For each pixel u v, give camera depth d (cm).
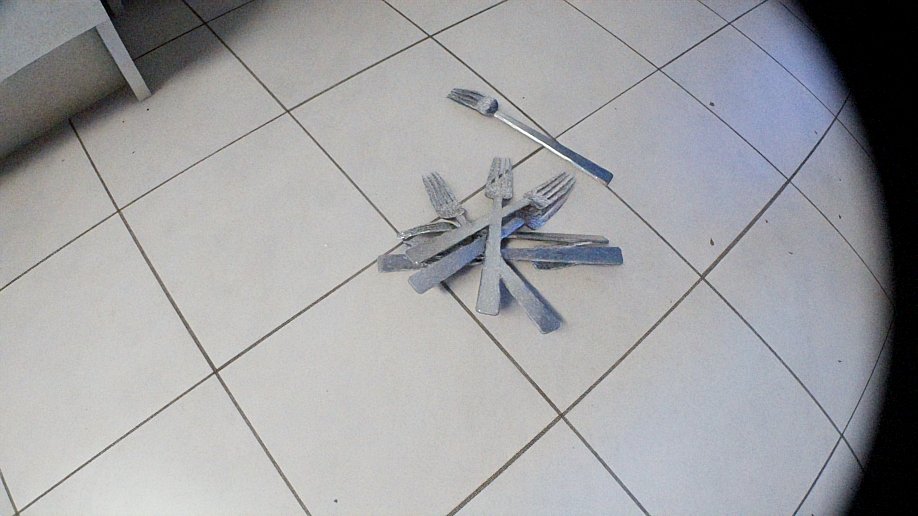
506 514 32.3
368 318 38.0
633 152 45.2
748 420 34.8
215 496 32.6
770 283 39.7
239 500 32.5
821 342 37.4
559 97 48.0
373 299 38.7
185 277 39.4
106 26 38.7
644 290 39.3
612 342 37.4
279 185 43.1
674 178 44.1
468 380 36.1
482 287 34.4
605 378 36.2
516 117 46.7
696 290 39.3
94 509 31.9
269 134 45.6
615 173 44.1
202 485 32.9
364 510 32.4
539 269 39.6
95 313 38.0
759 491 32.6
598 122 46.7
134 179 43.4
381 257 39.9
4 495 31.9
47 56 40.1
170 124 46.2
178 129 45.9
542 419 34.9
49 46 35.0
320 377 36.1
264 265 39.9
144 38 51.7
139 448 33.8
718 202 43.1
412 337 37.4
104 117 46.7
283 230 41.2
